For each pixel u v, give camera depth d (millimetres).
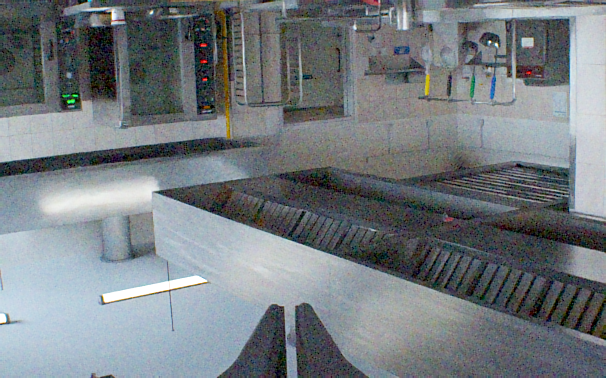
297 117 11108
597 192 4100
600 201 4090
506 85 9470
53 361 4893
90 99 7464
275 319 134
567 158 8828
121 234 7253
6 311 5886
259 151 7404
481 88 9832
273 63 8524
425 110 9926
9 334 5381
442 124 10129
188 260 4896
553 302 3124
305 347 121
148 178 6848
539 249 3487
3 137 7021
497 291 3371
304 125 8899
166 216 5106
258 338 125
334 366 113
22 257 7263
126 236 7297
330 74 11209
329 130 9123
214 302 6040
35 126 7185
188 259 4894
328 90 11224
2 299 6187
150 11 5187
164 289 6314
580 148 4161
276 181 5514
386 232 4088
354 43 9154
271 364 116
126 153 7642
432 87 9948
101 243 7713
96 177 6544
